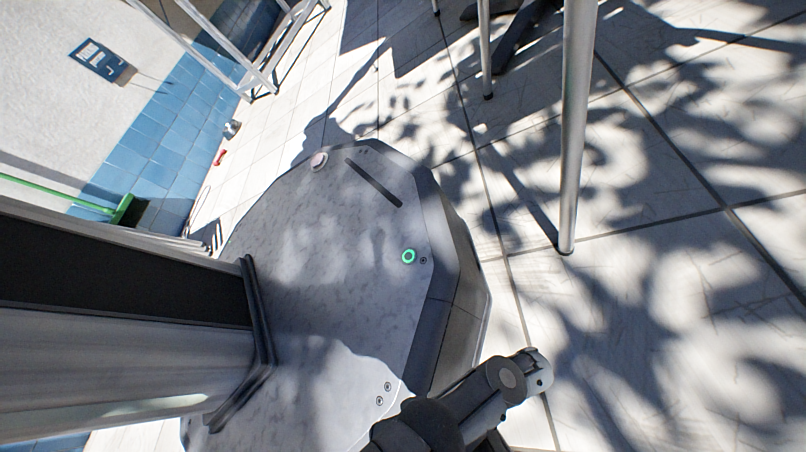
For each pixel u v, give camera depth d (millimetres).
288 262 406
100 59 1480
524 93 616
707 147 387
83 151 1321
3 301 193
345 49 1405
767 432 264
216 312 331
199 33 2119
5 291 199
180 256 363
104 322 231
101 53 1492
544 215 473
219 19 2345
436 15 1004
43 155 1199
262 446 285
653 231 380
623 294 369
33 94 1223
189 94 1900
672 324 331
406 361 238
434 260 267
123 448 913
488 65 587
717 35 444
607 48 548
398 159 368
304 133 1224
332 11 1889
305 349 310
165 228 1540
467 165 618
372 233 332
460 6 945
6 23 1209
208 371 281
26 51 1241
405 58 1002
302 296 354
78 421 221
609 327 362
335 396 262
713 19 459
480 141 627
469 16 846
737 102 391
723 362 297
